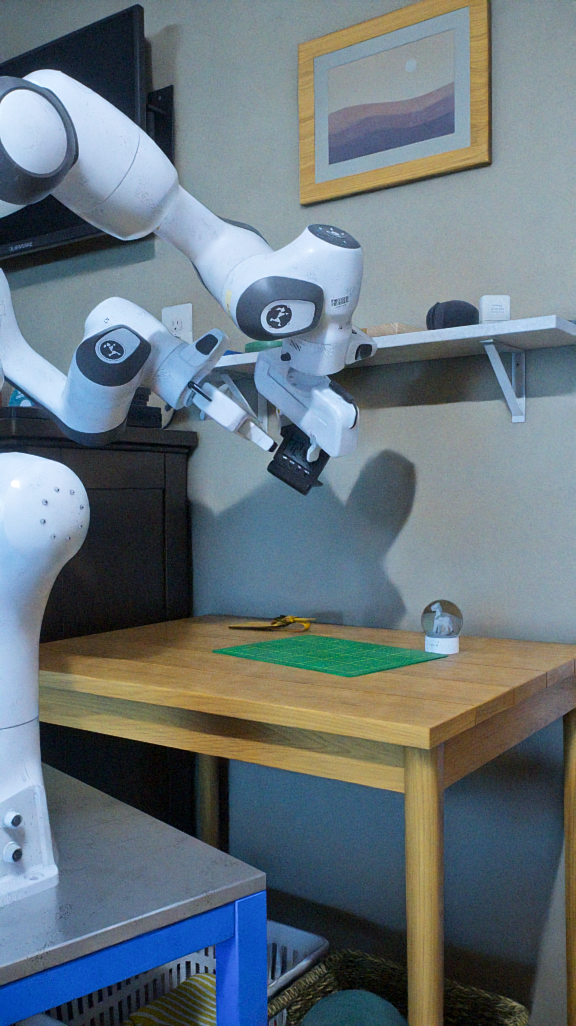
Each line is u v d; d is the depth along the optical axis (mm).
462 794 1606
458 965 1620
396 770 1012
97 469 1718
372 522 1693
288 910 1830
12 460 788
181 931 786
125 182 915
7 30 2237
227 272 1115
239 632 1641
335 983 1517
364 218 1684
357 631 1637
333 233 1119
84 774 1704
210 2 1875
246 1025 830
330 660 1339
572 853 1431
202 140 1897
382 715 1013
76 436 1329
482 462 1566
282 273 1088
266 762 1114
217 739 1158
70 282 2136
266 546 1834
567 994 1444
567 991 1444
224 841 1919
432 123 1588
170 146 1940
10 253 2048
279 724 1068
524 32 1502
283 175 1784
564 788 1434
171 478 1886
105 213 935
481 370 1563
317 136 1721
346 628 1676
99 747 1735
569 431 1480
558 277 1482
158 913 768
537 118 1494
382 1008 1382
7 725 824
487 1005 1397
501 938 1572
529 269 1509
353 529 1717
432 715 1010
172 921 778
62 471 795
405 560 1656
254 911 834
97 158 890
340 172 1695
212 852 892
